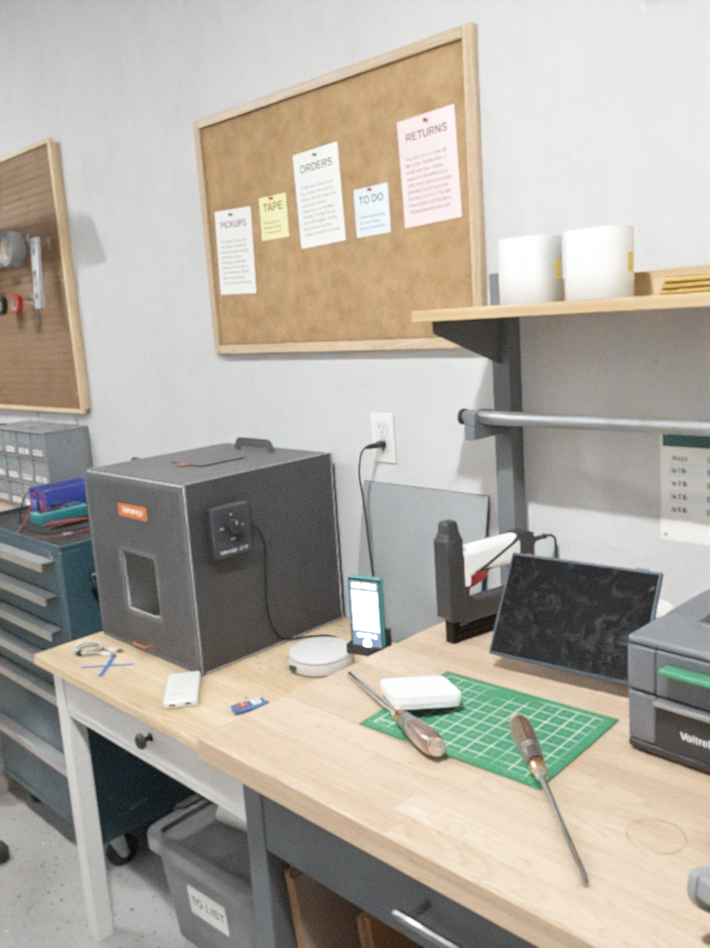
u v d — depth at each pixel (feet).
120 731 6.045
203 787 5.351
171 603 6.128
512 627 4.576
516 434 5.385
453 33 5.284
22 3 9.063
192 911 6.770
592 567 4.441
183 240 7.772
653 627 3.685
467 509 5.913
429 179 5.634
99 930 7.009
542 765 3.502
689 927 2.661
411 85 5.611
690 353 4.661
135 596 7.140
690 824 3.174
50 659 6.525
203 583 5.954
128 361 8.817
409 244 5.858
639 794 3.386
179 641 6.142
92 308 9.147
